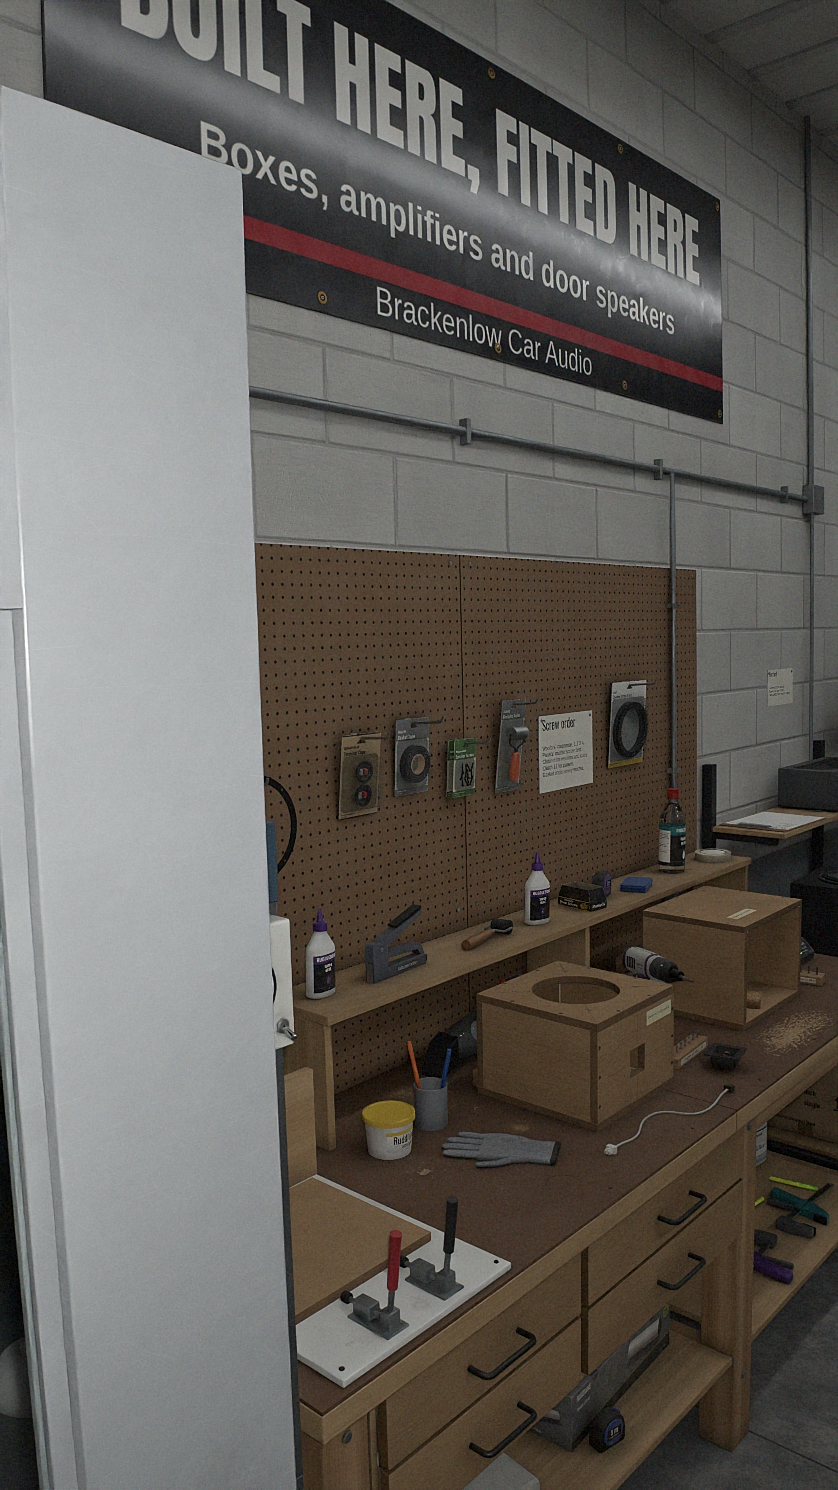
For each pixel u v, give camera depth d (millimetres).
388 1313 1476
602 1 2905
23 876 611
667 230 3195
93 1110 638
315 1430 1350
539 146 2715
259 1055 731
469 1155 2005
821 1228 2830
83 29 1774
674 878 3074
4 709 598
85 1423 641
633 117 3043
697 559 3422
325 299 2204
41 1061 624
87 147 603
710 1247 2162
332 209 2209
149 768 656
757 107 3616
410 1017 2480
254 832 719
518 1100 2228
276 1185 748
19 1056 614
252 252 2063
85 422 613
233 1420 728
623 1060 2158
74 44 1764
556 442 2832
